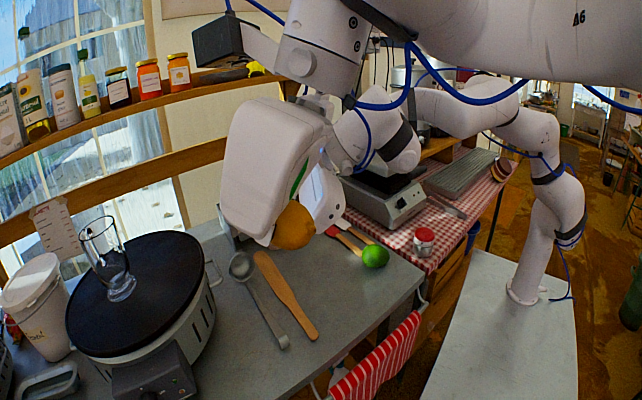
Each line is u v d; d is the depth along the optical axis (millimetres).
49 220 529
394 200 802
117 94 521
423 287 789
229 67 251
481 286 735
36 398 242
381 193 827
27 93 352
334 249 754
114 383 283
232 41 193
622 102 3370
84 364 387
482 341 569
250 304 587
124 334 323
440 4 119
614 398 554
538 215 565
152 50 743
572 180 422
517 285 651
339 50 179
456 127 438
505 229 1981
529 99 3872
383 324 681
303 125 160
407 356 630
